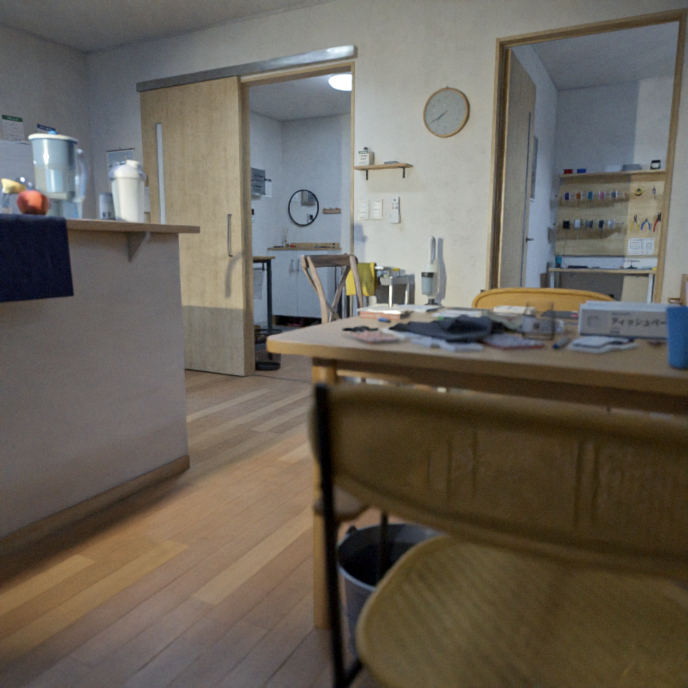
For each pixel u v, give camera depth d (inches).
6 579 63.18
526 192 151.77
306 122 263.08
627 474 18.79
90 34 160.19
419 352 43.16
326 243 266.54
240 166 153.08
